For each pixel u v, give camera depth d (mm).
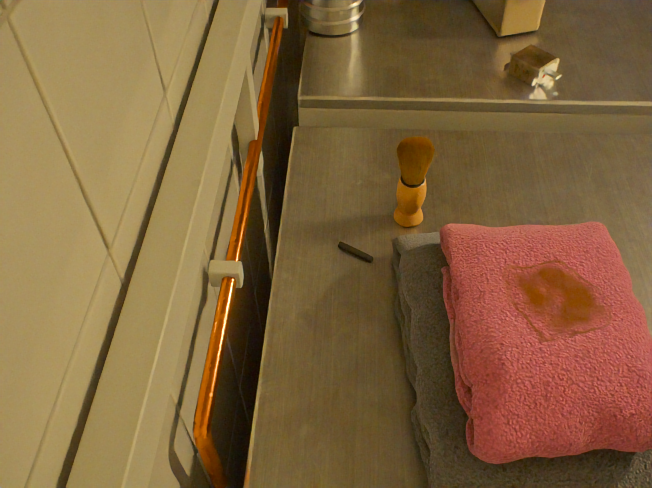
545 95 879
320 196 763
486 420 466
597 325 495
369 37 980
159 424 370
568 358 473
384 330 641
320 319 651
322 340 635
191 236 428
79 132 334
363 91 893
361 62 938
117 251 392
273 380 608
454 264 554
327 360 620
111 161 378
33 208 289
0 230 263
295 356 624
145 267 404
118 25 382
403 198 697
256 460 558
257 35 880
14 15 268
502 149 810
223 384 726
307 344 632
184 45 525
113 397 346
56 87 307
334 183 777
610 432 465
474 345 497
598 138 819
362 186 773
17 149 274
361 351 626
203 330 621
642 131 898
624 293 522
